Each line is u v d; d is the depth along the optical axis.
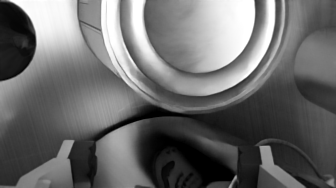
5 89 0.494
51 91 0.508
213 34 0.386
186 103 0.391
